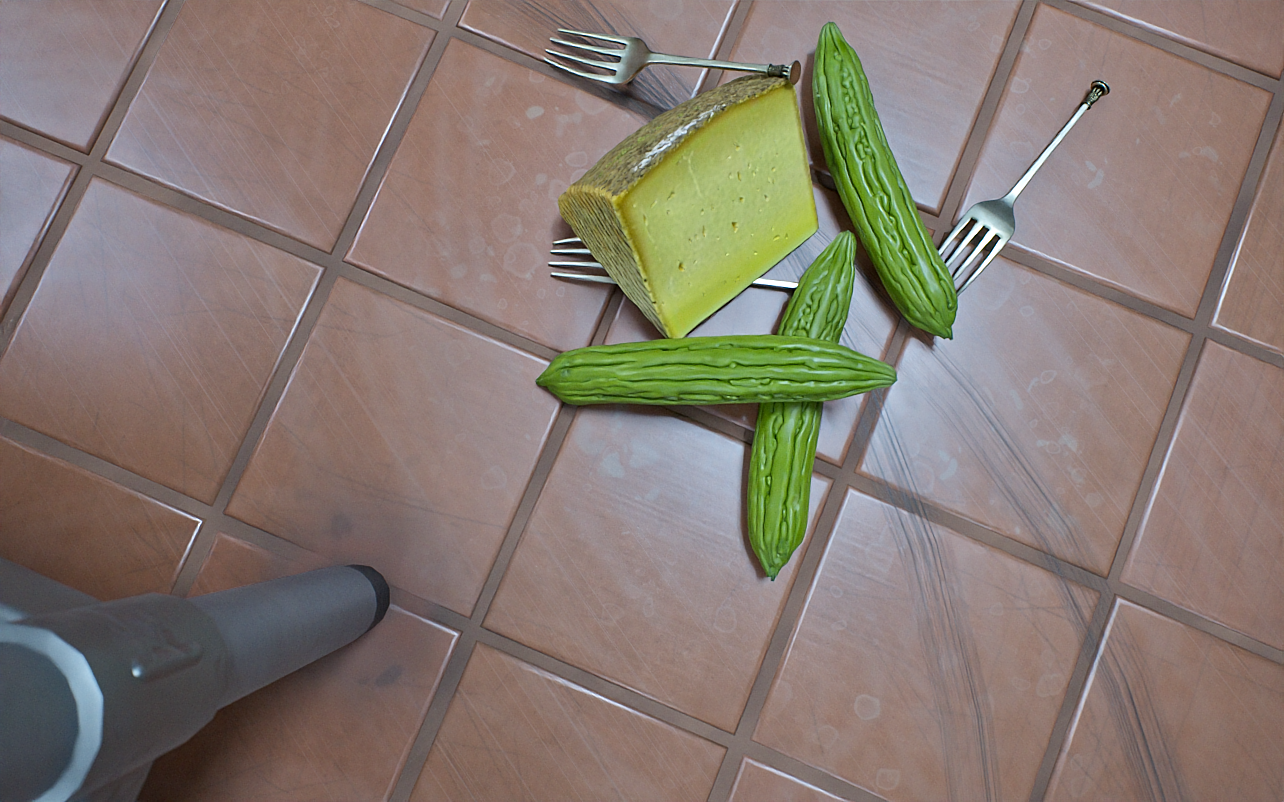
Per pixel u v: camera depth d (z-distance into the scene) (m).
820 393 0.426
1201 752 0.466
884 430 0.487
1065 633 0.474
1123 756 0.466
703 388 0.433
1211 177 0.505
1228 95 0.511
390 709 0.468
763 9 0.516
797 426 0.454
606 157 0.441
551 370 0.468
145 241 0.499
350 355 0.491
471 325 0.495
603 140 0.506
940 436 0.486
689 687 0.470
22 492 0.482
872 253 0.477
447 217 0.501
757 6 0.516
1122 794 0.463
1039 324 0.494
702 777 0.464
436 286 0.496
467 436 0.486
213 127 0.508
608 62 0.498
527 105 0.509
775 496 0.451
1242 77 0.514
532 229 0.500
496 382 0.489
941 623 0.474
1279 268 0.498
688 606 0.474
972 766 0.466
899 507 0.483
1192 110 0.509
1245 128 0.508
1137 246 0.500
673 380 0.438
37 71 0.511
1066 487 0.483
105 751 0.210
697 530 0.479
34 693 0.194
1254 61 0.513
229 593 0.316
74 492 0.482
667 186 0.415
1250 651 0.474
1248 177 0.506
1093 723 0.468
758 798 0.463
